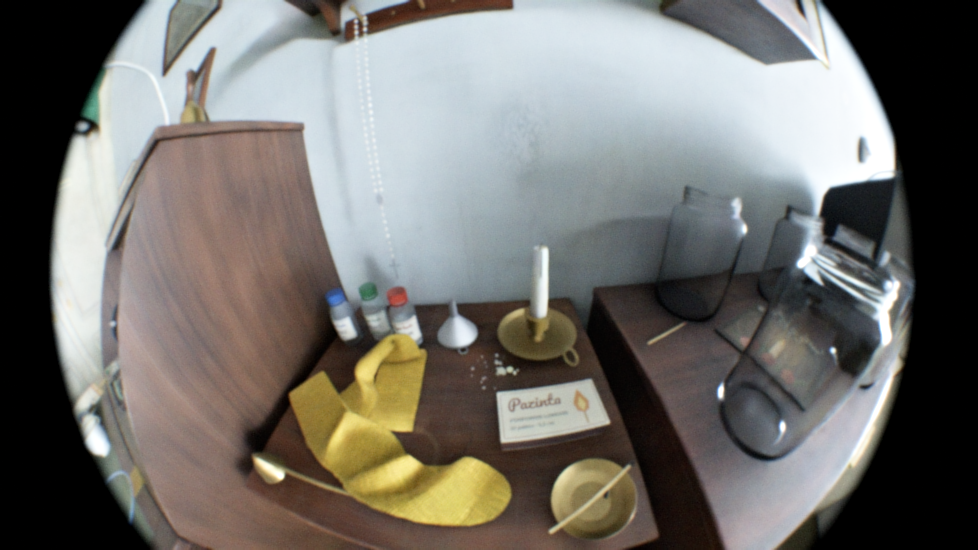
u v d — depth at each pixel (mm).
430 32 235
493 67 261
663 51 214
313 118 290
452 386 264
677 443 144
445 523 119
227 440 133
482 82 273
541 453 181
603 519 111
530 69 260
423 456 185
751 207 309
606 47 230
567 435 181
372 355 267
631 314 315
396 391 254
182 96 204
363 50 243
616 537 96
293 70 244
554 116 290
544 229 370
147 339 74
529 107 287
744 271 379
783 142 223
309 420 203
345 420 189
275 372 238
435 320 384
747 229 332
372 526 118
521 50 247
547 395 218
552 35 231
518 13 217
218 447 117
